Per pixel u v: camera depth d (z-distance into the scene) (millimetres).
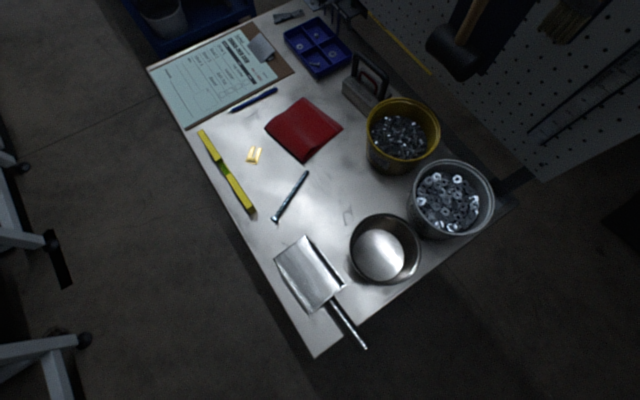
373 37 2042
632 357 1361
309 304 584
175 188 1637
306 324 574
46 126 1774
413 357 1350
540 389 1311
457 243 632
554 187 1651
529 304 1434
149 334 1377
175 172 1672
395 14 616
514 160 1710
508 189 633
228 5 1342
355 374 1324
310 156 695
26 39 2010
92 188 1635
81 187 1637
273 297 1439
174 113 745
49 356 1171
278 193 670
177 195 1623
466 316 1413
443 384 1313
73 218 1574
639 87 352
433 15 537
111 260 1496
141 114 1809
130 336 1374
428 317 1410
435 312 1418
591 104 394
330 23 858
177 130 1770
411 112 667
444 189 601
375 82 684
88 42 2010
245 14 1392
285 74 787
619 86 361
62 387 1139
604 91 375
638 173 1684
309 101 756
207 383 1309
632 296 1452
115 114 1811
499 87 501
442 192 600
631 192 1643
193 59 803
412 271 535
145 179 1656
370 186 677
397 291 597
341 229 642
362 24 2085
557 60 406
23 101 1835
